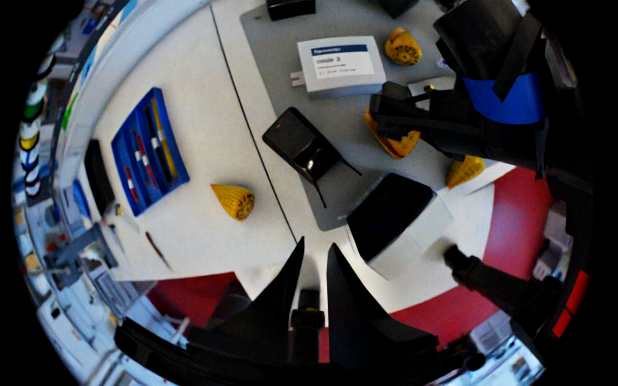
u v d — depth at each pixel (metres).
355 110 0.245
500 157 0.067
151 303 1.806
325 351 1.858
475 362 1.070
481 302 1.576
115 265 0.405
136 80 0.232
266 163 0.278
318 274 0.415
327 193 0.285
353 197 0.284
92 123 0.242
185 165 0.287
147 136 0.266
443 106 0.107
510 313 0.092
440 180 0.265
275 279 0.071
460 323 1.721
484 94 0.051
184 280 1.606
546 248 1.184
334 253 0.103
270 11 0.174
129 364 0.704
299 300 0.406
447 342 1.928
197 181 0.294
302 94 0.243
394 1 0.138
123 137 0.251
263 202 0.297
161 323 1.731
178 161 0.270
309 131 0.245
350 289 0.076
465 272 0.264
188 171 0.290
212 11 0.195
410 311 1.552
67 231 0.562
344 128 0.254
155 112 0.244
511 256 1.312
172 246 0.347
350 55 0.182
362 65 0.185
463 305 1.563
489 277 0.184
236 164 0.281
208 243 0.332
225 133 0.267
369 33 0.202
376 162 0.266
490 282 0.171
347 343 0.064
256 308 0.054
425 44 0.194
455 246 0.370
